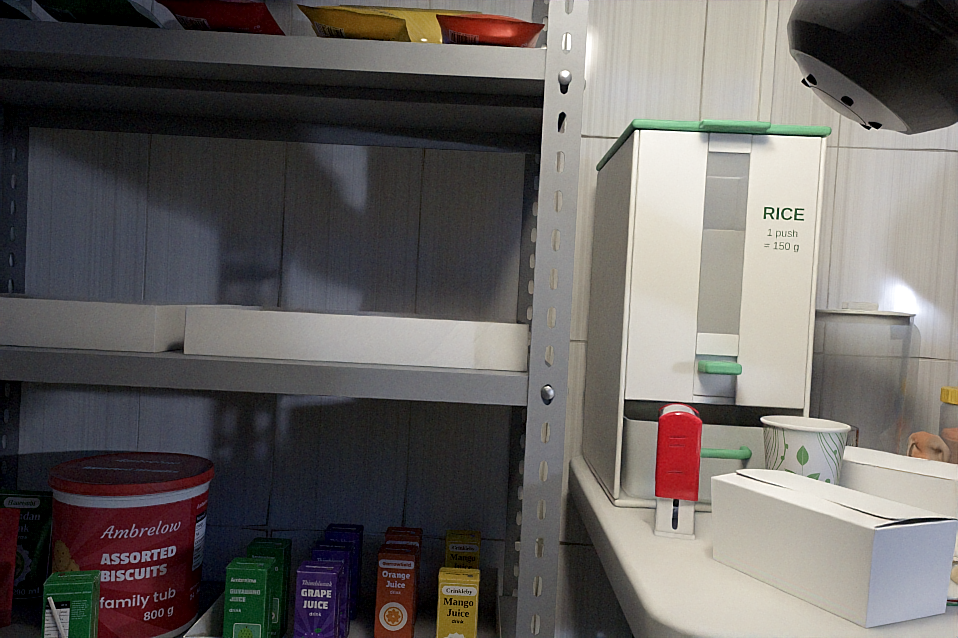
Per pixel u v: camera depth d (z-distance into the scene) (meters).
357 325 0.808
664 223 0.813
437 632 0.870
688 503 0.721
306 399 1.143
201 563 1.001
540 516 1.144
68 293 1.143
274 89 0.922
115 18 0.845
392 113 1.041
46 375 0.767
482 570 1.085
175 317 0.861
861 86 0.363
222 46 0.757
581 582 1.145
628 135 0.847
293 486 1.146
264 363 0.764
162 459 1.039
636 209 0.813
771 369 0.816
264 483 1.147
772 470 0.695
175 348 0.866
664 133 0.811
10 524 0.972
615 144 0.913
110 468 0.976
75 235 1.140
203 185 1.136
